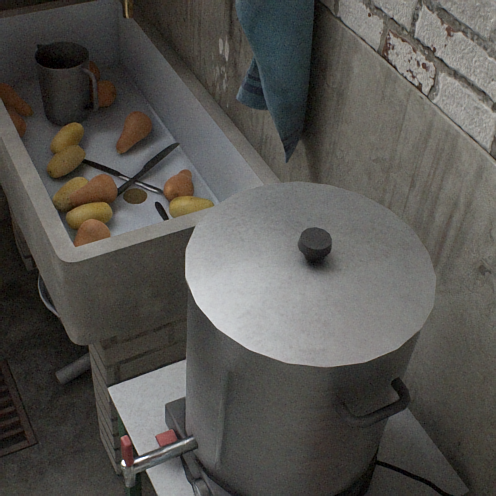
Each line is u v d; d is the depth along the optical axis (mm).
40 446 1982
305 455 988
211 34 1636
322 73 1284
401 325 890
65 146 1824
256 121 1564
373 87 1165
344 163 1307
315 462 1007
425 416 1308
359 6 1140
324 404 908
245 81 1354
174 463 1205
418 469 1227
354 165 1280
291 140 1355
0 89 1925
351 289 908
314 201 1020
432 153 1085
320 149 1366
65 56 1924
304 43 1235
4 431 2070
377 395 939
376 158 1215
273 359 850
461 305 1127
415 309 909
